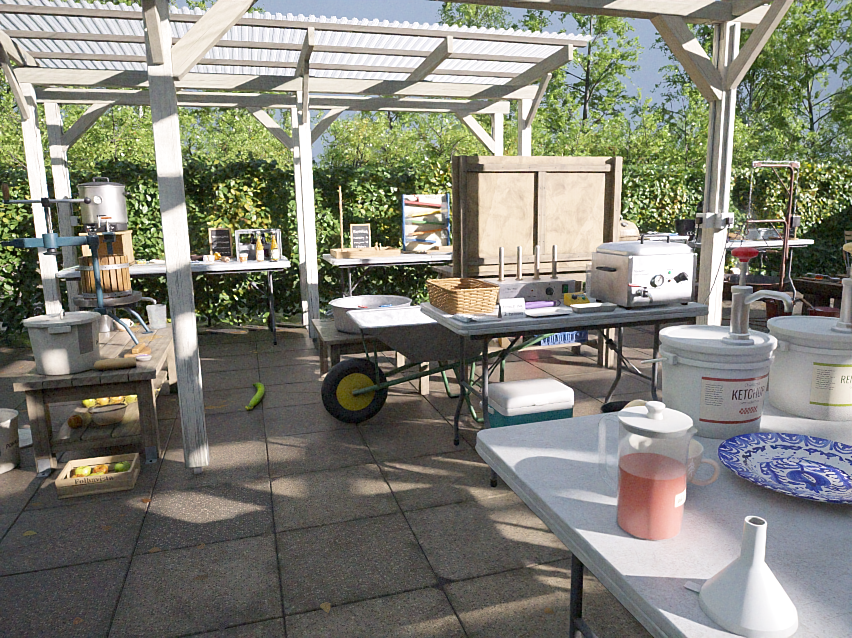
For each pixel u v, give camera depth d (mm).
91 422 3088
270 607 1860
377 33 4461
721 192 3353
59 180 5224
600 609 1824
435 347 3301
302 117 5039
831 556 807
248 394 3994
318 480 2725
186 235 2591
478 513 2410
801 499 964
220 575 2026
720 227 3337
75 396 2831
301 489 2640
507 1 2831
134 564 2094
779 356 1354
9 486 2702
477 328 2422
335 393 3344
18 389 2708
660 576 774
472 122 6215
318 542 2219
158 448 2978
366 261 5465
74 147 15983
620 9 2989
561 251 4235
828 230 8153
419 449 3050
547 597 1886
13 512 2472
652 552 828
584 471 1082
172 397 3956
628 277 2630
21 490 2662
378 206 6277
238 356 5019
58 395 2809
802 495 909
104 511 2470
